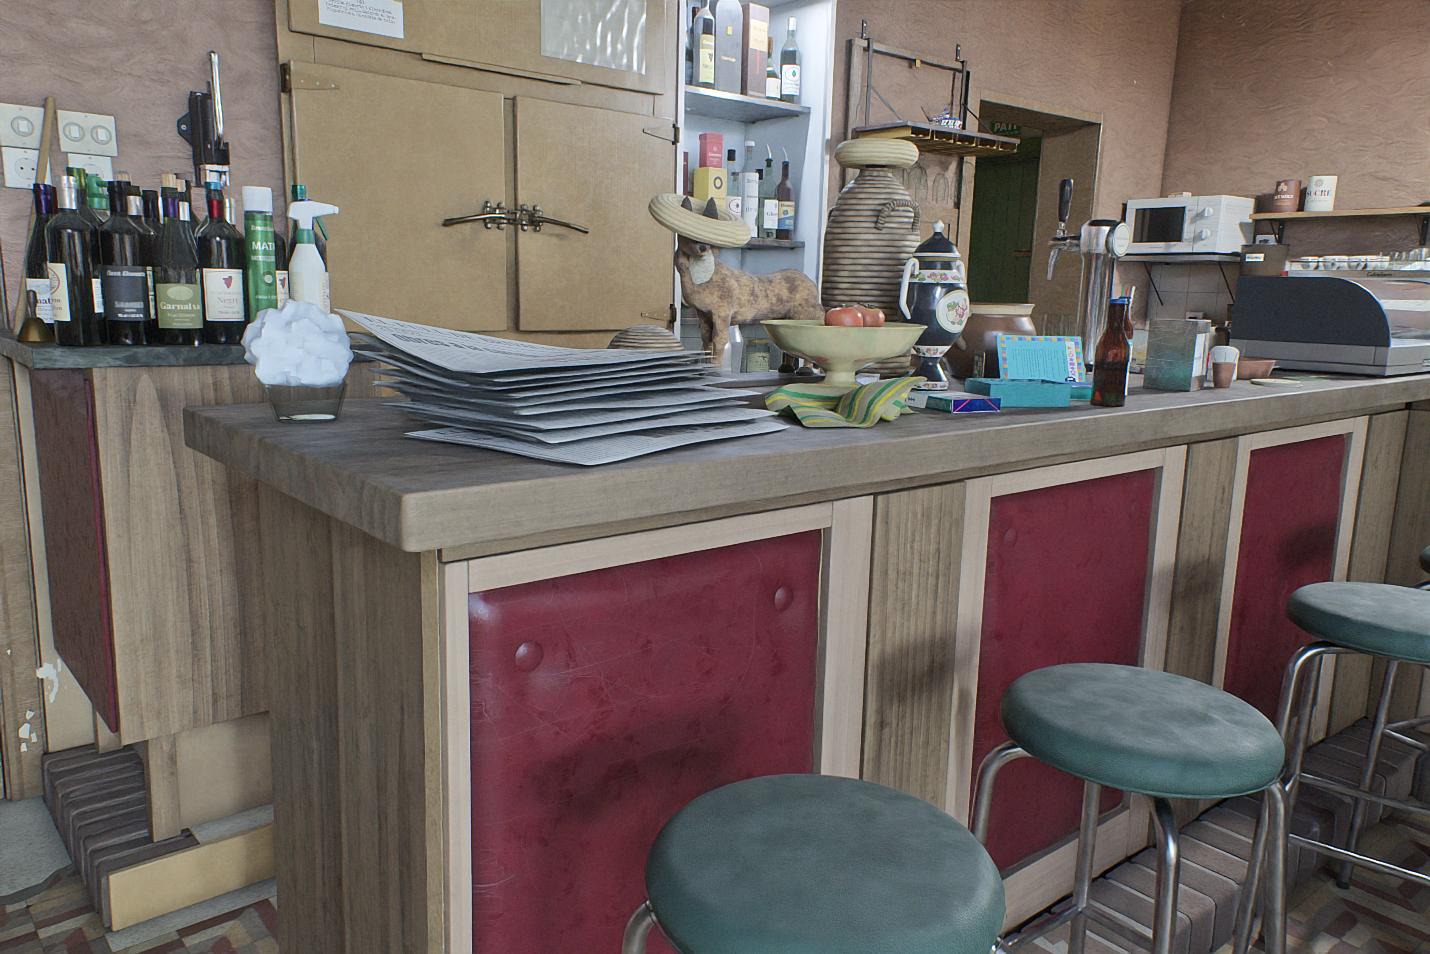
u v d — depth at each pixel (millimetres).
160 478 2053
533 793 1211
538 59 3073
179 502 2082
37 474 2479
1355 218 4826
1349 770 2664
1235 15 5135
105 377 1969
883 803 1050
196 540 2112
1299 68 4945
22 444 2451
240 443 1289
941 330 1938
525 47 3042
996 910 909
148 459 2035
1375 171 4751
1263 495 2385
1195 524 2169
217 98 2455
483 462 1106
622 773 1292
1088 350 2464
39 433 2399
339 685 1369
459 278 3013
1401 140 4669
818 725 1536
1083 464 1875
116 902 2080
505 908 1211
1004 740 1837
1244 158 5158
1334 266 4472
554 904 1255
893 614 1581
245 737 2286
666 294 3491
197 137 2524
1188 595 2198
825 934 843
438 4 2862
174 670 2125
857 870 926
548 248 3182
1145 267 5354
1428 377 2598
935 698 1682
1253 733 1253
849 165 2122
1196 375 2115
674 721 1335
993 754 1365
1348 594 1831
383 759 1277
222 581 2156
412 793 1218
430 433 1250
